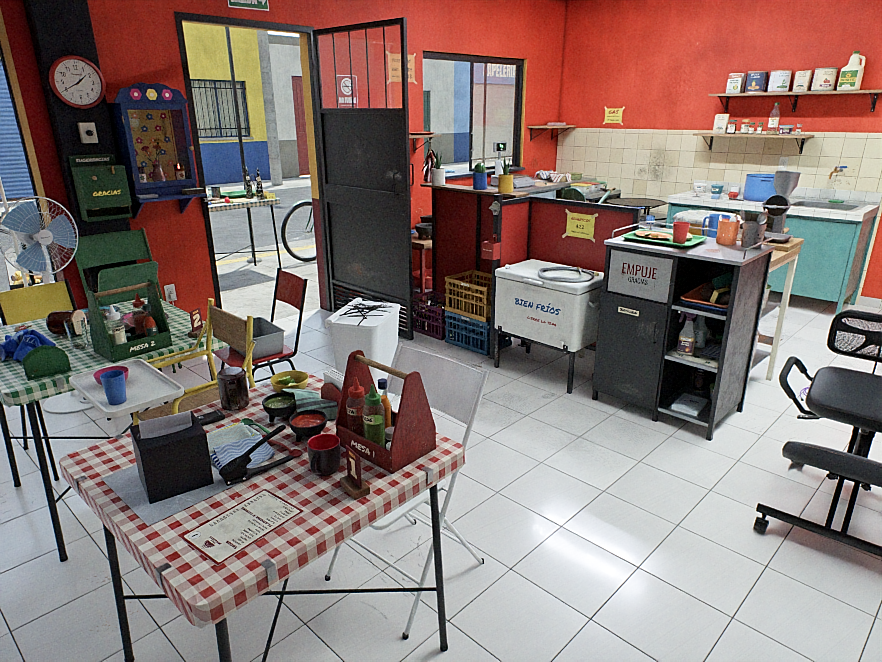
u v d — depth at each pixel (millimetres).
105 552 2401
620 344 3382
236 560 1290
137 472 1600
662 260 3119
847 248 4829
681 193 5816
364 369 1735
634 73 6190
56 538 2322
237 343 2239
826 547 2420
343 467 1620
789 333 4684
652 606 2132
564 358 4228
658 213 6316
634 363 3351
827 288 4993
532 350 4367
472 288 4592
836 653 1957
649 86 6118
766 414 3456
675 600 2159
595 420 3390
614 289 3352
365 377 1746
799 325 4854
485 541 2448
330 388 1896
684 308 3098
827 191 5268
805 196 5391
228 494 1510
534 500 2701
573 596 2175
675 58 5883
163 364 2269
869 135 4998
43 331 2614
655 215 6201
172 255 4124
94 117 3510
